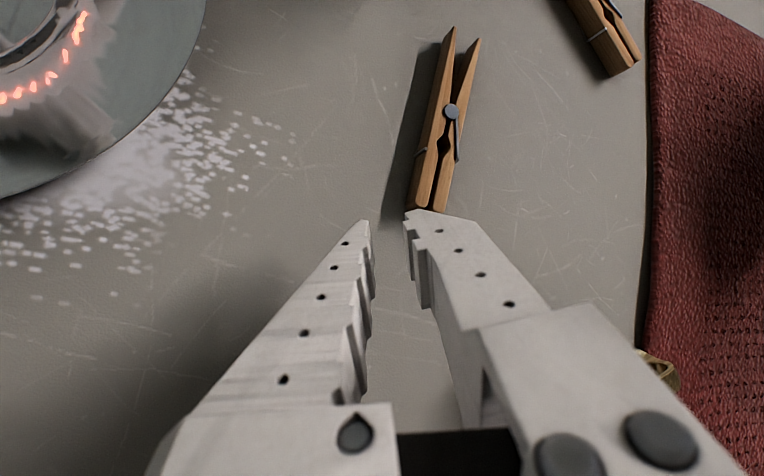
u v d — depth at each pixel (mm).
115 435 116
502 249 166
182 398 123
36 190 116
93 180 120
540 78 182
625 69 188
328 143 146
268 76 141
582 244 180
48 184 117
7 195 103
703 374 193
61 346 114
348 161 148
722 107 219
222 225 131
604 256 184
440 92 151
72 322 116
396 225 152
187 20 122
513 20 180
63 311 115
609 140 192
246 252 133
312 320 76
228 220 132
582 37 193
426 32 165
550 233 175
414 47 162
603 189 188
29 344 112
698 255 199
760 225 220
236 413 53
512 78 177
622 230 189
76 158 109
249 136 137
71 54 117
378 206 150
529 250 170
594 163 188
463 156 164
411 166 156
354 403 78
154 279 123
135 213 124
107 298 119
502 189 169
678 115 206
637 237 192
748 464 197
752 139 225
